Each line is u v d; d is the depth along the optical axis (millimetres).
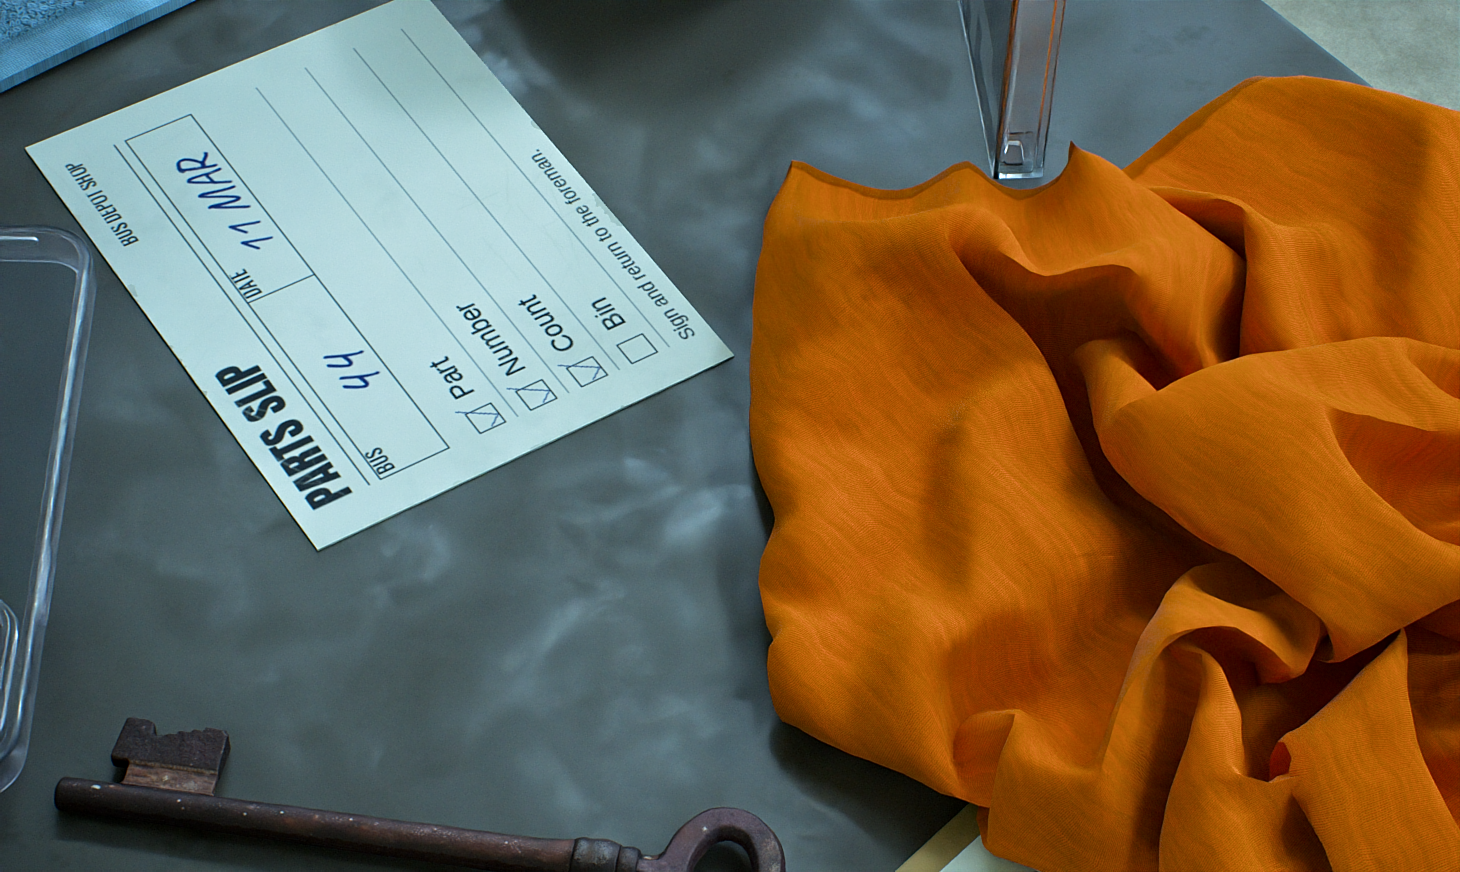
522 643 738
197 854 700
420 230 812
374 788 713
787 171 825
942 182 823
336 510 758
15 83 835
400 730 722
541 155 830
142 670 729
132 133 828
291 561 749
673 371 788
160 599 741
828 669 719
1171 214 798
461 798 712
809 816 714
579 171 828
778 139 838
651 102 844
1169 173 835
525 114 838
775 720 729
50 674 727
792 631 724
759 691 733
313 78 843
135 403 775
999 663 725
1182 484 727
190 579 745
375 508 759
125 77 840
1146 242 783
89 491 758
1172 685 703
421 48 851
